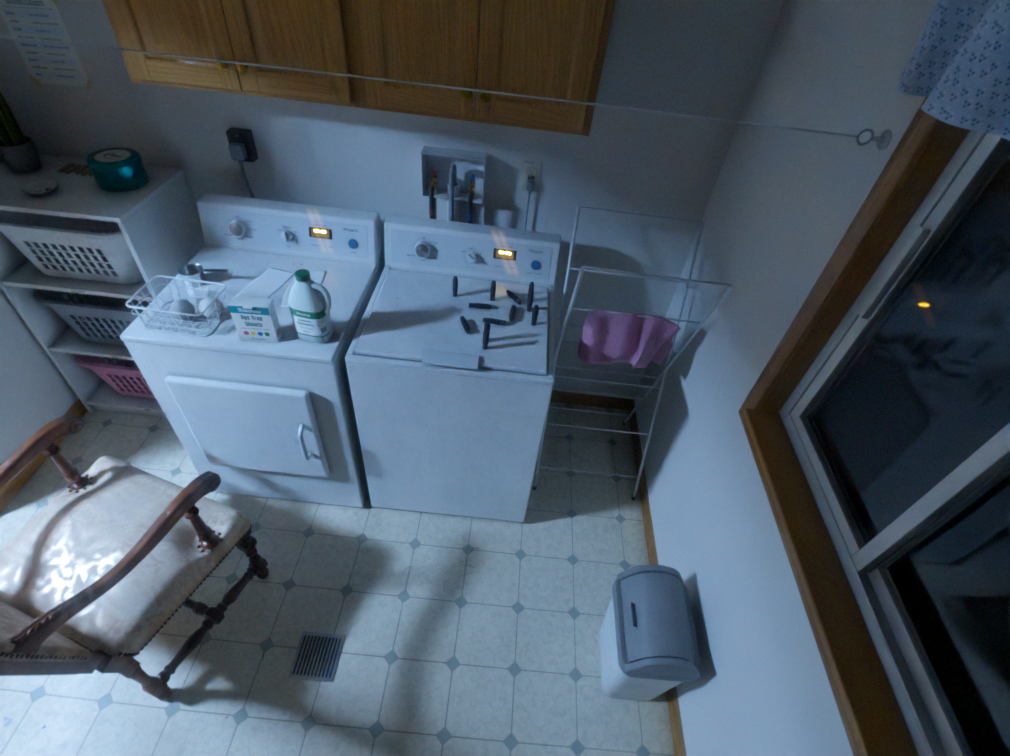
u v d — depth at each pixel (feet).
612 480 8.330
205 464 6.898
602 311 6.022
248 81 5.032
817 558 3.744
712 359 6.026
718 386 5.779
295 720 5.598
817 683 3.571
